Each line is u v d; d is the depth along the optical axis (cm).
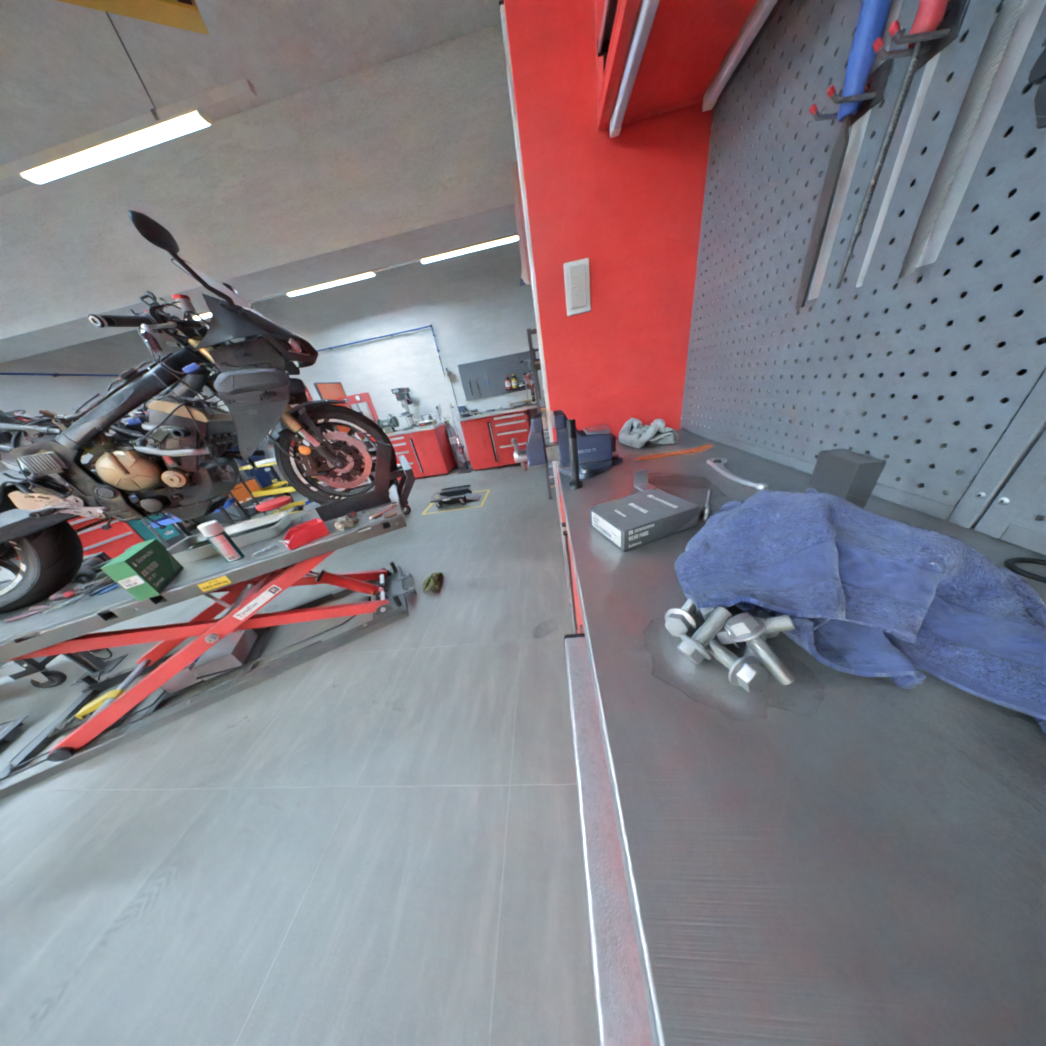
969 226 28.6
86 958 75.6
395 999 63.0
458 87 172.7
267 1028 62.5
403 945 69.2
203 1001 66.8
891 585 22.2
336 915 75.1
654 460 71.3
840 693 19.3
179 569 127.9
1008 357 27.1
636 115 62.6
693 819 15.2
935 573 21.5
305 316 430.2
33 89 152.8
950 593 22.3
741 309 61.3
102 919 81.6
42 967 75.5
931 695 18.4
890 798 14.7
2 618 115.5
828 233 41.9
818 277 44.1
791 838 14.1
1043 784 14.3
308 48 156.8
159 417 111.6
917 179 31.9
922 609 20.8
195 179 197.4
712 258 68.9
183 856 91.1
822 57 40.0
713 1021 10.6
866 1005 10.4
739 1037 10.3
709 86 58.6
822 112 40.9
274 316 431.9
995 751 15.6
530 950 65.7
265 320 120.8
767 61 48.4
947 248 30.2
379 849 85.0
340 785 101.6
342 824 91.7
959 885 12.2
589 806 22.4
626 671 23.2
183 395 131.0
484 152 185.4
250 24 143.6
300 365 147.0
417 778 99.6
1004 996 10.1
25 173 148.9
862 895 12.4
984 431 29.2
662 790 16.5
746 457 62.5
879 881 12.6
